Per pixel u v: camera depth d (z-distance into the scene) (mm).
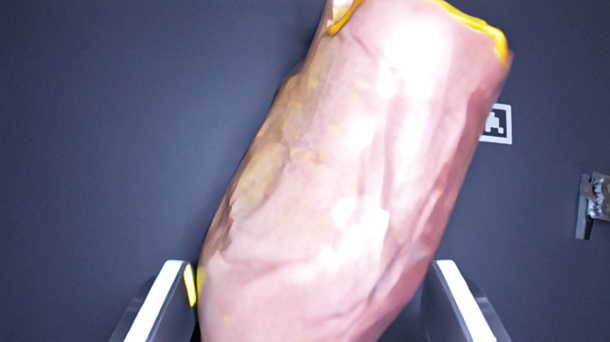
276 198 92
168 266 104
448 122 87
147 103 383
